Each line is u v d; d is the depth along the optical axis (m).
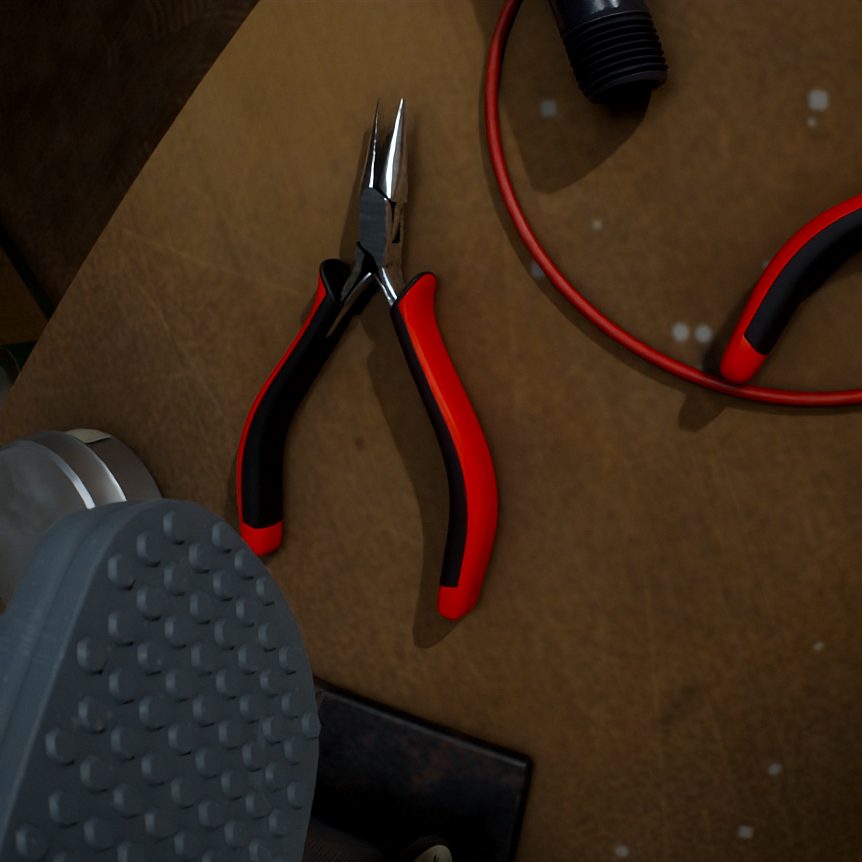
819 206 0.202
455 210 0.245
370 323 0.263
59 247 1.576
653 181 0.220
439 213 0.248
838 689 0.219
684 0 0.207
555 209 0.233
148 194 0.293
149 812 0.074
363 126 0.253
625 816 0.253
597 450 0.239
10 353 1.152
